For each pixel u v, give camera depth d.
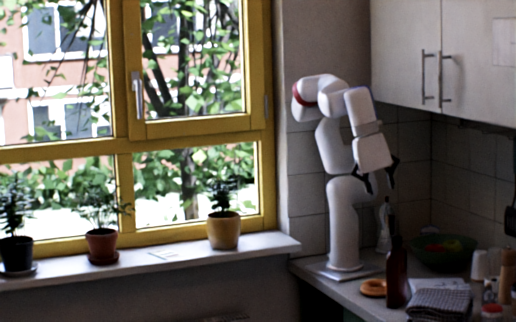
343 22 3.087
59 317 2.862
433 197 3.297
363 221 3.220
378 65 2.970
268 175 3.163
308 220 3.137
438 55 2.544
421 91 2.649
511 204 2.846
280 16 3.011
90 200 2.826
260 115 3.092
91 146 2.911
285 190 3.108
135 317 2.959
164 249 2.980
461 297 2.466
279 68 3.061
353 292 2.750
